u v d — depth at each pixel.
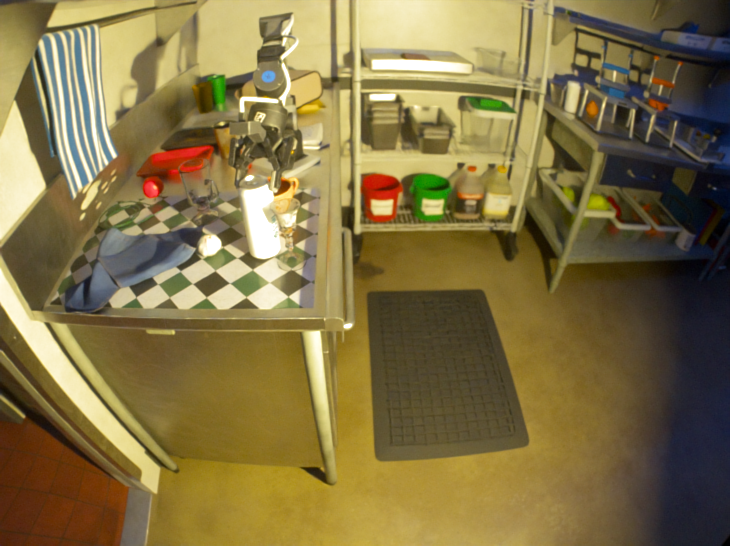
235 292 0.739
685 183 1.529
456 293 1.975
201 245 0.799
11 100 0.461
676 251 1.851
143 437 1.029
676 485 1.044
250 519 1.125
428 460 1.316
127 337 0.760
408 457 1.326
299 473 1.282
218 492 1.198
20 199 0.626
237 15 1.594
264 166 1.114
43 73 0.488
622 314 1.821
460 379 1.579
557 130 1.830
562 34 1.553
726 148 1.597
